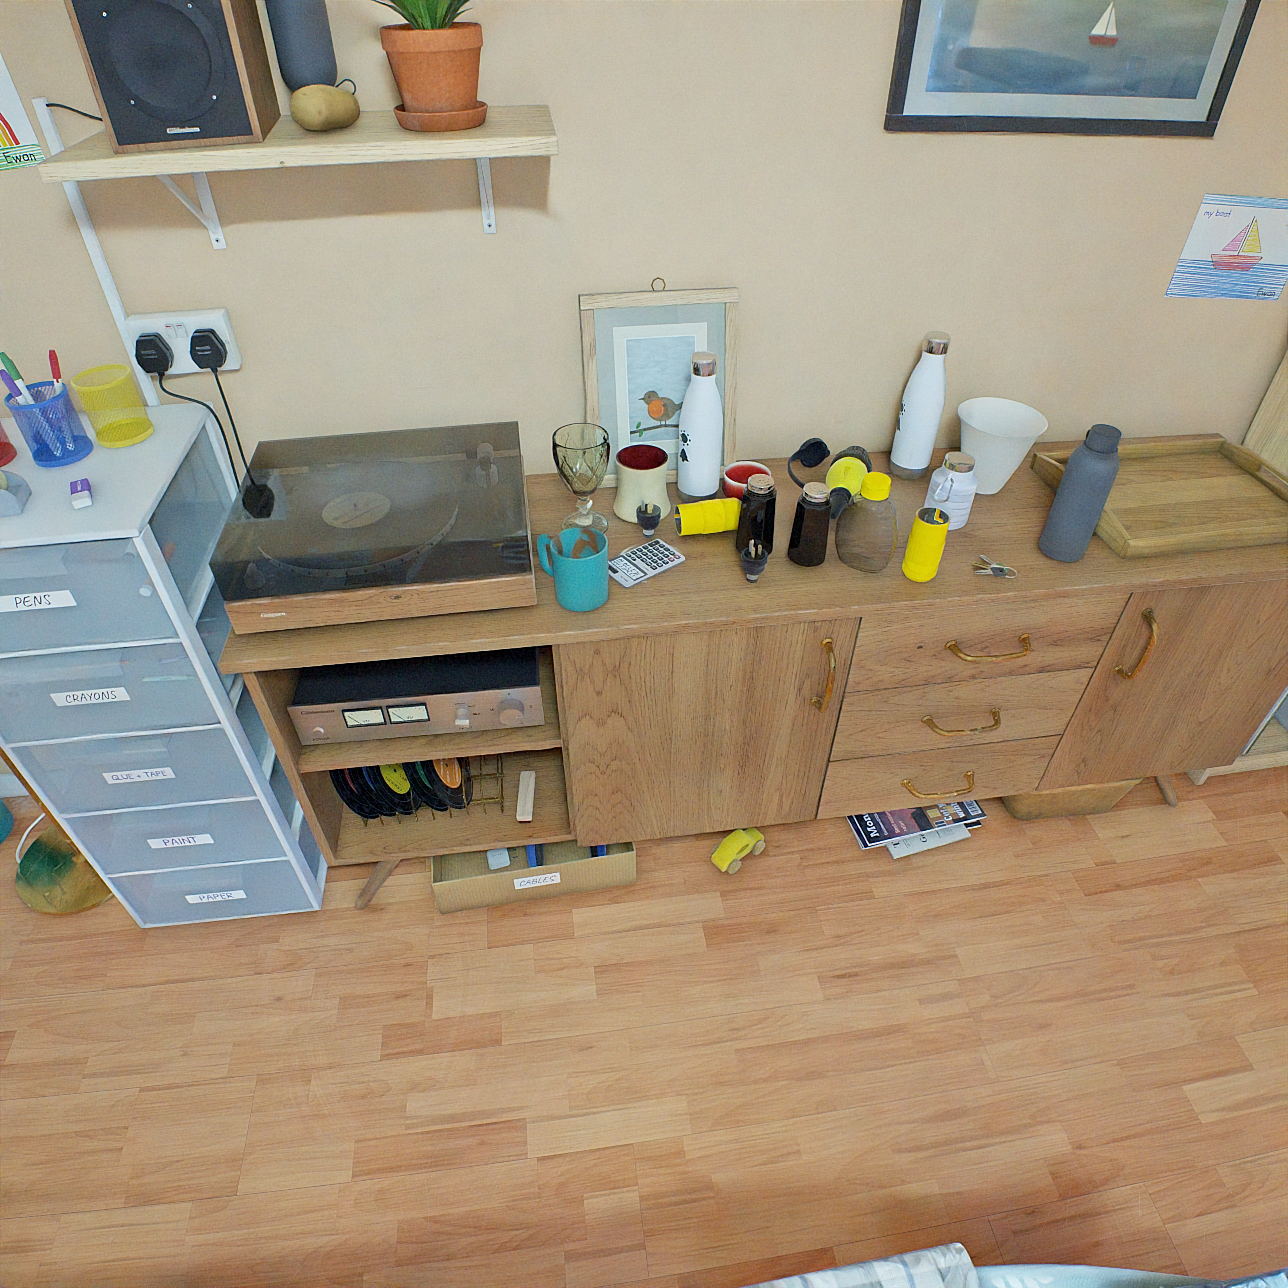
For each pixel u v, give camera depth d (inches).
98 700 48.06
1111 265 55.49
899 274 54.01
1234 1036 57.55
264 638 45.66
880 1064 56.52
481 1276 47.12
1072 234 53.71
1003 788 63.47
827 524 49.01
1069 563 51.41
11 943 62.35
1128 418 64.00
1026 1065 56.34
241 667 44.50
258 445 55.46
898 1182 50.96
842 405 59.86
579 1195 50.44
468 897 64.21
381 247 48.49
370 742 54.10
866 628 49.96
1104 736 60.96
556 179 47.46
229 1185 50.39
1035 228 53.14
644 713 52.08
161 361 48.54
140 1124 52.90
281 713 50.49
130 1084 54.80
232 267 47.93
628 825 59.56
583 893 66.60
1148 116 48.88
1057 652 53.94
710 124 46.66
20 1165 50.69
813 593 48.93
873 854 69.47
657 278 51.94
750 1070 56.25
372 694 52.01
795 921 64.80
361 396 54.32
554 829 60.95
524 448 58.55
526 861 68.64
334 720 52.21
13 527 41.35
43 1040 56.82
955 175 50.30
